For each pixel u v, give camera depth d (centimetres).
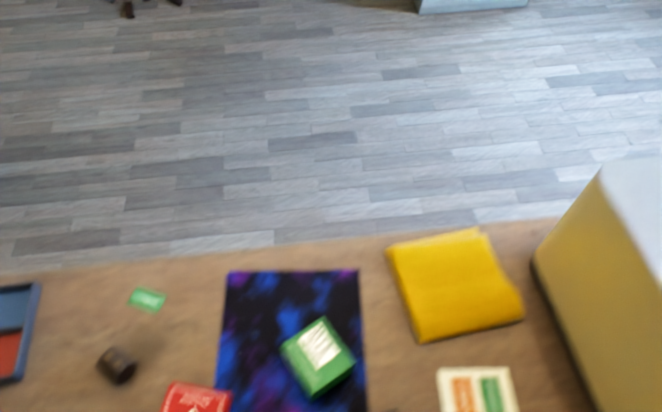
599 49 209.7
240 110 189.2
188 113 188.5
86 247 151.9
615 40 213.4
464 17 225.7
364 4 233.5
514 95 192.4
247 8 232.7
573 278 48.0
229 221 157.2
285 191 164.4
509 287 53.6
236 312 54.4
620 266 40.8
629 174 42.7
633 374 40.5
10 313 54.4
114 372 48.1
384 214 158.1
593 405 46.8
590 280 45.2
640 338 39.2
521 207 159.1
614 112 185.7
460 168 169.6
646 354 38.7
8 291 56.0
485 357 51.1
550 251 51.9
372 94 193.9
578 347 48.3
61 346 52.4
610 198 41.2
